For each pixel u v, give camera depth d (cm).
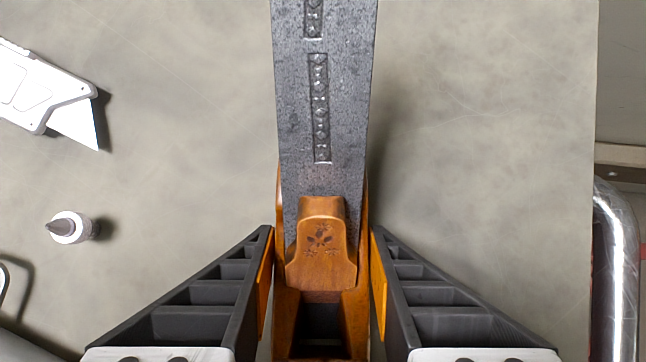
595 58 22.1
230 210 21.2
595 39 22.2
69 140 21.6
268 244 16.8
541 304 20.7
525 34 22.2
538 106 21.8
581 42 22.2
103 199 21.3
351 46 12.1
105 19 22.3
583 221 21.1
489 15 22.3
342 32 11.9
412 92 21.9
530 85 21.9
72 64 22.0
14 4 22.4
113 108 21.8
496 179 21.4
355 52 12.2
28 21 22.3
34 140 21.6
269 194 21.3
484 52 22.1
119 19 22.3
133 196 21.3
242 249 16.4
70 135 20.6
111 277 20.8
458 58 22.1
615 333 28.2
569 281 20.8
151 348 10.6
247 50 22.1
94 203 21.2
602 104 60.7
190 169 21.4
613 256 28.9
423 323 12.2
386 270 14.6
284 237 16.5
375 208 21.2
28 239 21.0
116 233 21.1
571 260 20.9
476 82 21.9
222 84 21.9
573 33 22.2
